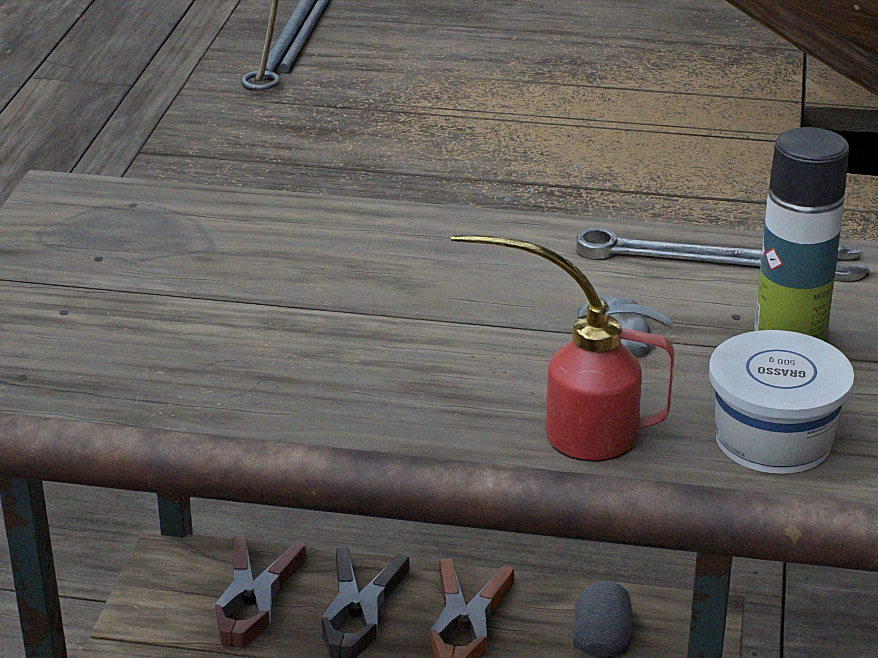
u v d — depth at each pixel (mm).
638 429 1602
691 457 1596
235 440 1418
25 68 3940
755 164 3577
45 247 1891
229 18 4154
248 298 1810
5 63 3961
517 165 3575
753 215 3414
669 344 1562
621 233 1913
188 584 2150
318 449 1408
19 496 1707
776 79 3888
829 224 1650
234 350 1734
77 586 2562
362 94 3833
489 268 1856
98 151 3627
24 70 3932
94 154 3617
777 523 1344
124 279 1839
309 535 2652
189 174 3549
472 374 1701
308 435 1623
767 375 1569
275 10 3730
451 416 1646
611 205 3446
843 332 1758
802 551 1345
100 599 2542
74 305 1800
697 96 3822
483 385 1686
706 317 1780
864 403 1662
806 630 2485
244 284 1831
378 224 1929
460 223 1930
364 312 1793
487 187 3504
